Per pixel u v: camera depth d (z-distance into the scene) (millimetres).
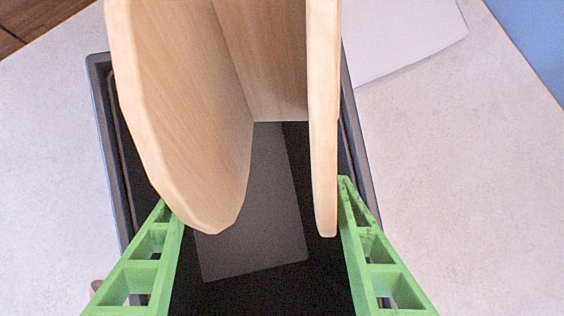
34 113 617
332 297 426
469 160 672
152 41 94
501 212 671
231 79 167
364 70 621
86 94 625
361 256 116
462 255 660
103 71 335
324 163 94
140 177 353
